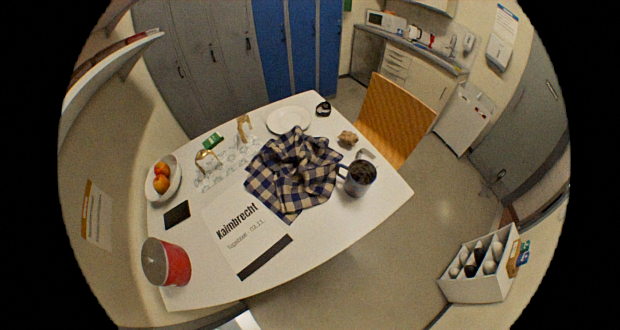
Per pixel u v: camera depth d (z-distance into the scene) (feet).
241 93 4.291
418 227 3.465
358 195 1.481
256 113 2.326
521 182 2.181
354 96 6.673
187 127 3.921
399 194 1.556
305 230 1.379
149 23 1.135
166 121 2.871
